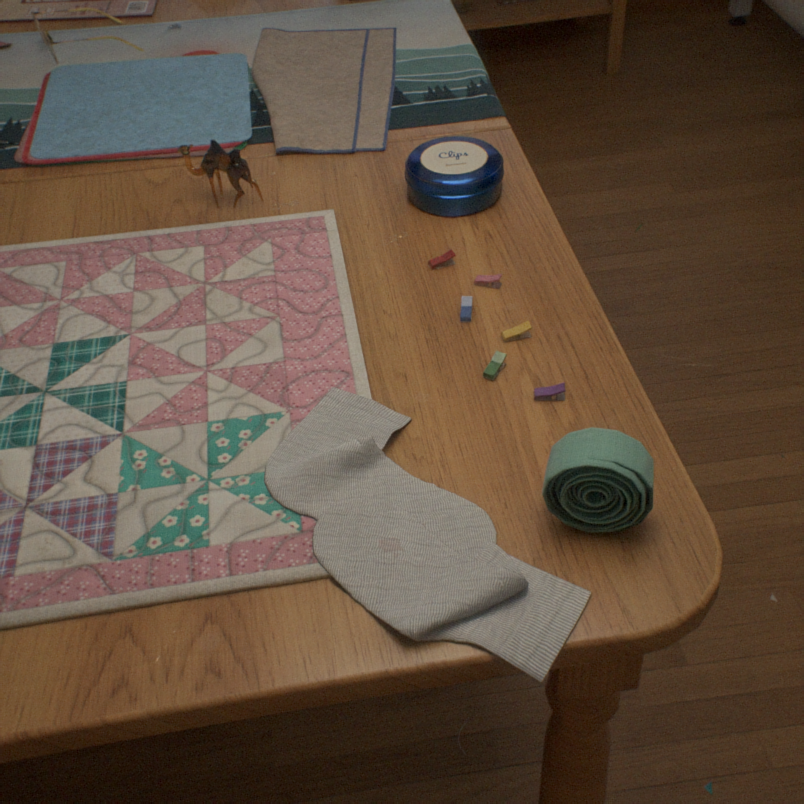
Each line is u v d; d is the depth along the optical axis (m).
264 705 0.711
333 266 1.079
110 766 1.501
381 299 1.038
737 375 2.065
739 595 1.666
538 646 0.717
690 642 1.604
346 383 0.936
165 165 1.270
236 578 0.773
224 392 0.935
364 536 0.790
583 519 0.779
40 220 1.183
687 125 2.850
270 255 1.101
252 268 1.084
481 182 1.125
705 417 1.978
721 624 1.627
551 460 0.771
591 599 0.748
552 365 0.947
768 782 1.437
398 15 1.581
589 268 2.370
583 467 0.752
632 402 0.904
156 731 0.711
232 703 0.704
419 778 1.460
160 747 1.518
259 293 1.049
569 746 0.944
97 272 1.091
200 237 1.134
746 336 2.155
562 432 0.880
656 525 0.797
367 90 1.390
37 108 1.382
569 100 3.004
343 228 1.142
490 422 0.893
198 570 0.781
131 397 0.936
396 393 0.929
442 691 1.559
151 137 1.305
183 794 1.463
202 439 0.889
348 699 0.722
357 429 0.880
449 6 1.590
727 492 1.832
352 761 1.484
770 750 1.470
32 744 0.697
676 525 0.796
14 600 0.770
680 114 2.900
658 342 2.155
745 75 3.051
